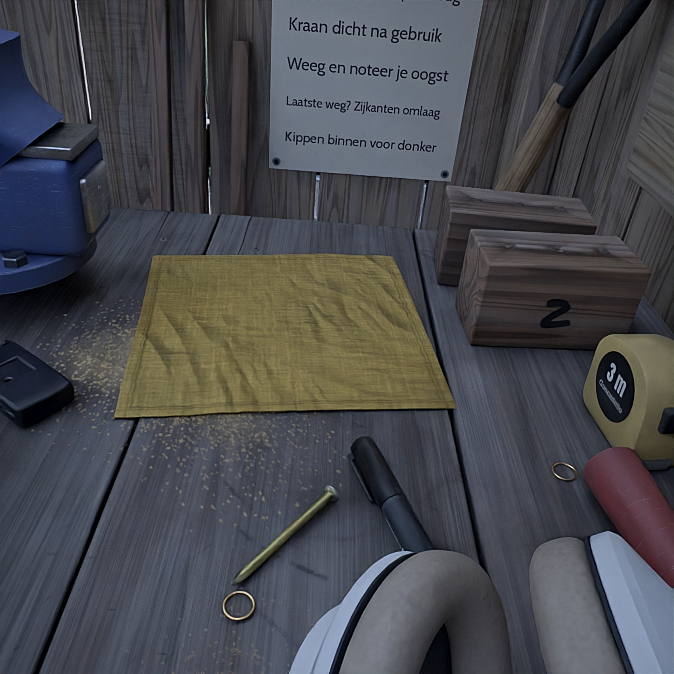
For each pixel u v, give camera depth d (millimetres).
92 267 546
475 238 482
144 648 274
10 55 431
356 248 612
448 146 1012
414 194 1059
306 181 1050
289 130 1003
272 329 482
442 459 383
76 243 442
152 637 278
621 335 398
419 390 433
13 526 321
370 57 941
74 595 292
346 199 1066
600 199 796
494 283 455
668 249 632
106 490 346
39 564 304
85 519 328
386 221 1087
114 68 958
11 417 376
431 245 629
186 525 329
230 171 979
